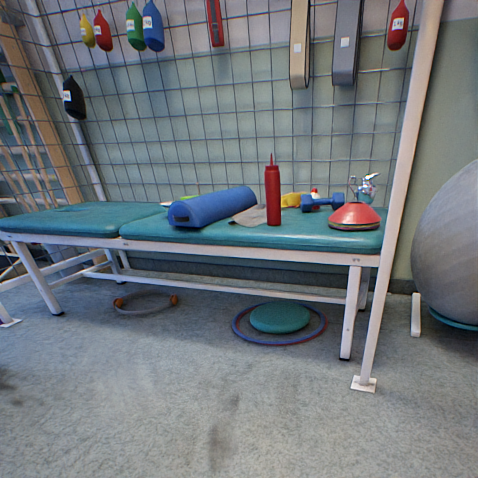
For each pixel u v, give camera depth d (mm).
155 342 1463
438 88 1268
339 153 1509
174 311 1732
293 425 1009
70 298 1926
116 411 1087
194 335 1507
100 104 1709
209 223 1153
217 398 1127
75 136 1828
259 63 1394
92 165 1925
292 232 1041
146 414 1070
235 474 865
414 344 1385
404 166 709
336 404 1084
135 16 1354
